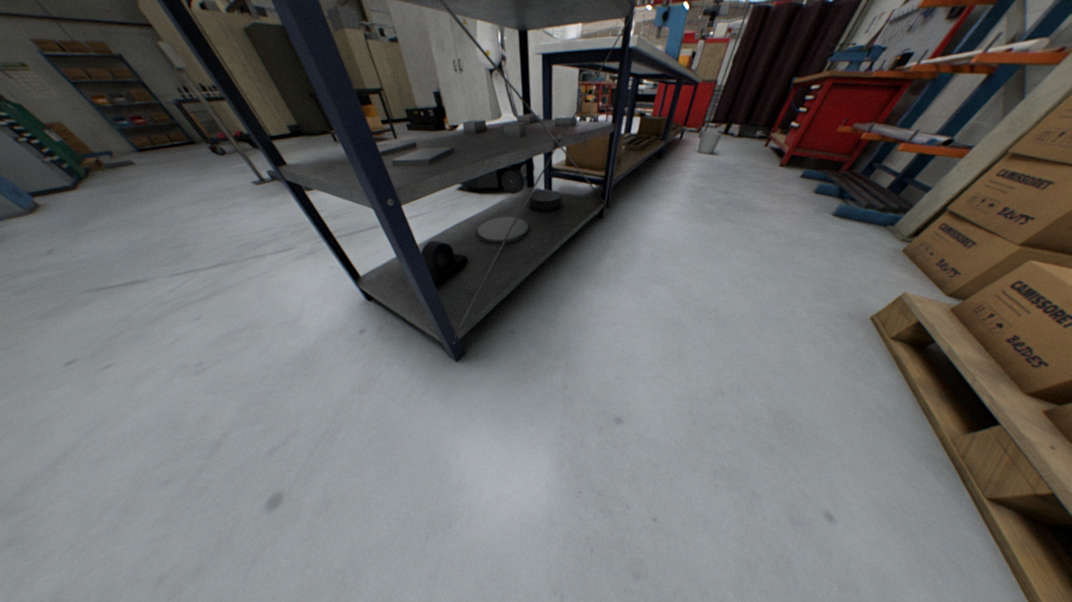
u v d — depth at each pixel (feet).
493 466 1.738
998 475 1.395
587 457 1.782
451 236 3.734
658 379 2.259
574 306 3.012
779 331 2.670
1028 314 1.688
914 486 1.542
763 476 1.644
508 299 3.116
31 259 4.185
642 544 1.403
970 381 1.701
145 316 2.907
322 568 1.301
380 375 2.296
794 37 11.163
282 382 2.217
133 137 18.225
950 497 1.482
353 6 26.897
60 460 1.640
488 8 2.605
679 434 1.887
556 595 1.248
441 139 2.724
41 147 9.021
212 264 3.886
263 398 2.089
